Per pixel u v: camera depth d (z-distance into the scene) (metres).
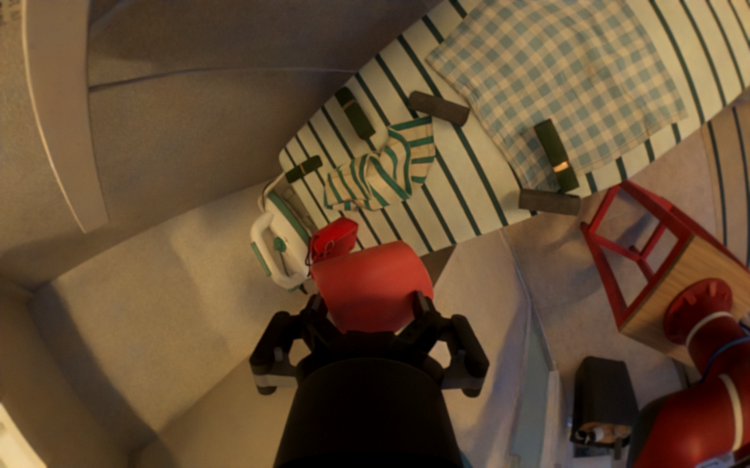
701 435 0.138
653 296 0.410
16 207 0.151
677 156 0.674
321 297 0.203
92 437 0.258
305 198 0.588
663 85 0.188
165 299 0.595
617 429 0.821
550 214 1.101
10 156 0.104
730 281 0.279
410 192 0.420
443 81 0.341
